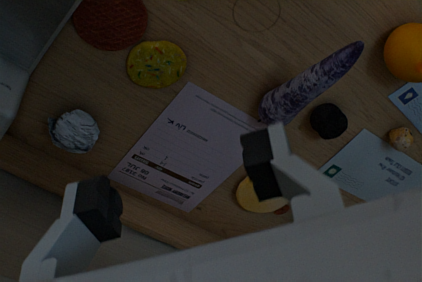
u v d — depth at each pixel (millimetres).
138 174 727
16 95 501
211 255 122
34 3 481
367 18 571
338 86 640
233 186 759
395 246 106
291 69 617
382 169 752
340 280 105
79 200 165
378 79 635
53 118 630
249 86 632
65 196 169
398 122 690
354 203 809
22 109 632
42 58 581
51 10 488
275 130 158
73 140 612
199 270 119
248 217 814
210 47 588
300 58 606
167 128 669
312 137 700
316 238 115
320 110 637
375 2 556
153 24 561
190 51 590
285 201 762
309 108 662
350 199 801
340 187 776
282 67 614
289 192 152
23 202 647
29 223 633
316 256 111
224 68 610
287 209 789
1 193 630
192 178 739
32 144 675
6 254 580
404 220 110
